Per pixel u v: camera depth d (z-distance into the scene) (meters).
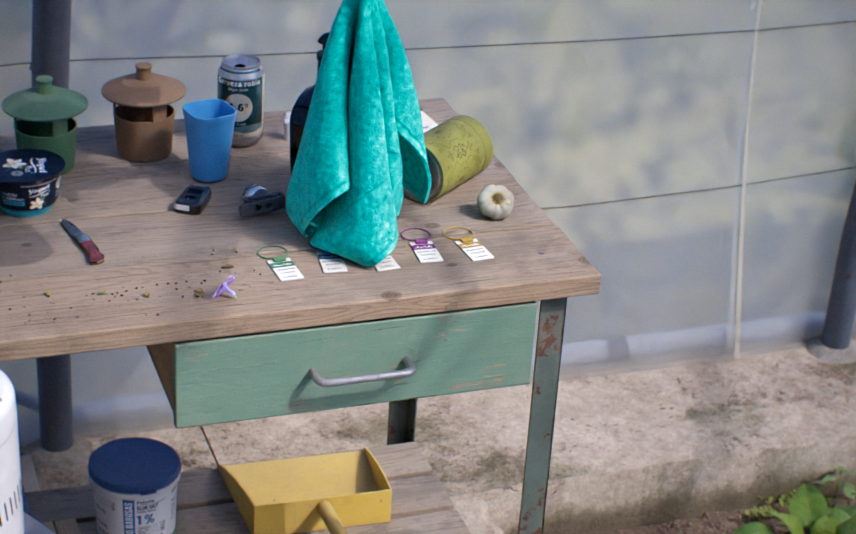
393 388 2.331
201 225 2.414
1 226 2.384
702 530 3.461
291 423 3.479
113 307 2.208
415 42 3.127
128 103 2.517
